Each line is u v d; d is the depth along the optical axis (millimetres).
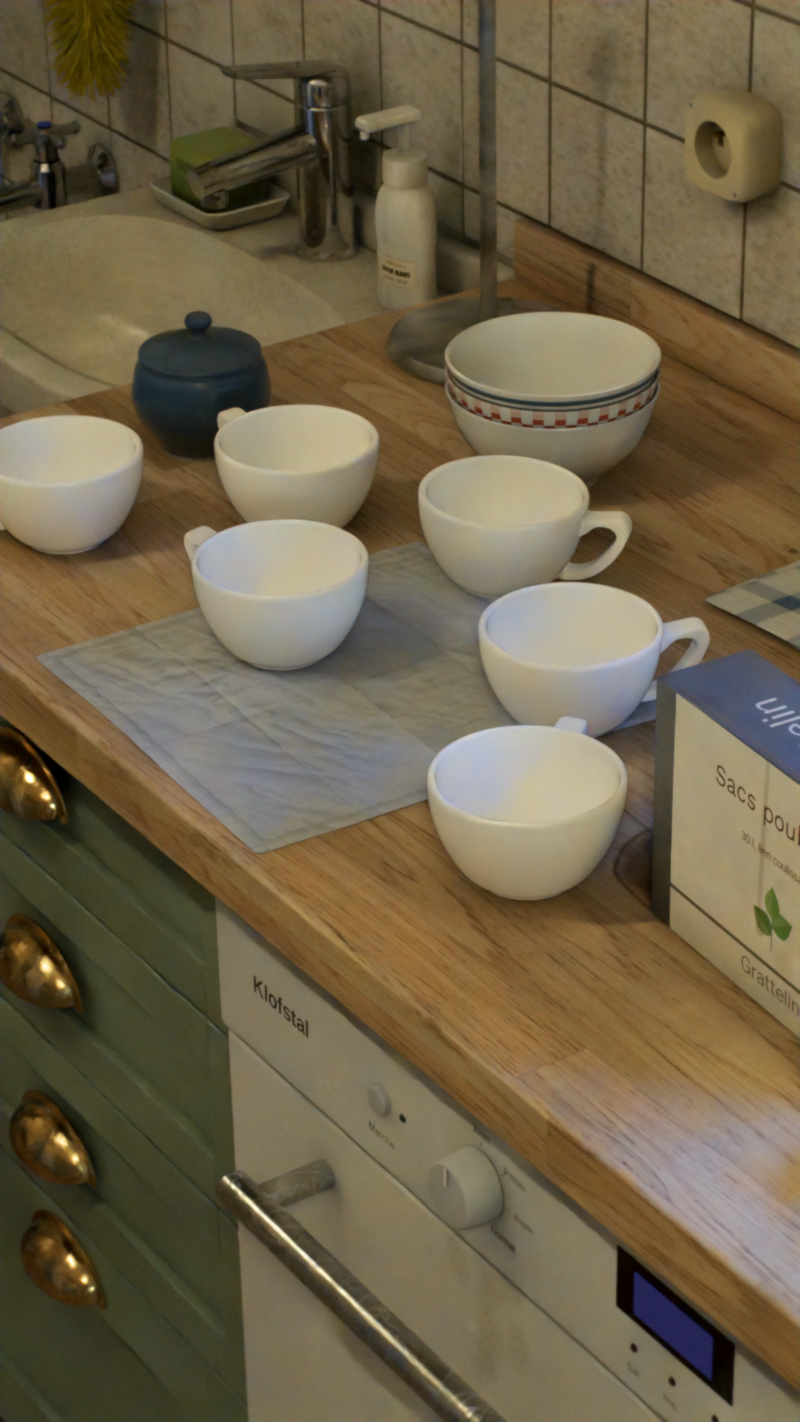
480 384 2084
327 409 2122
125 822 1989
